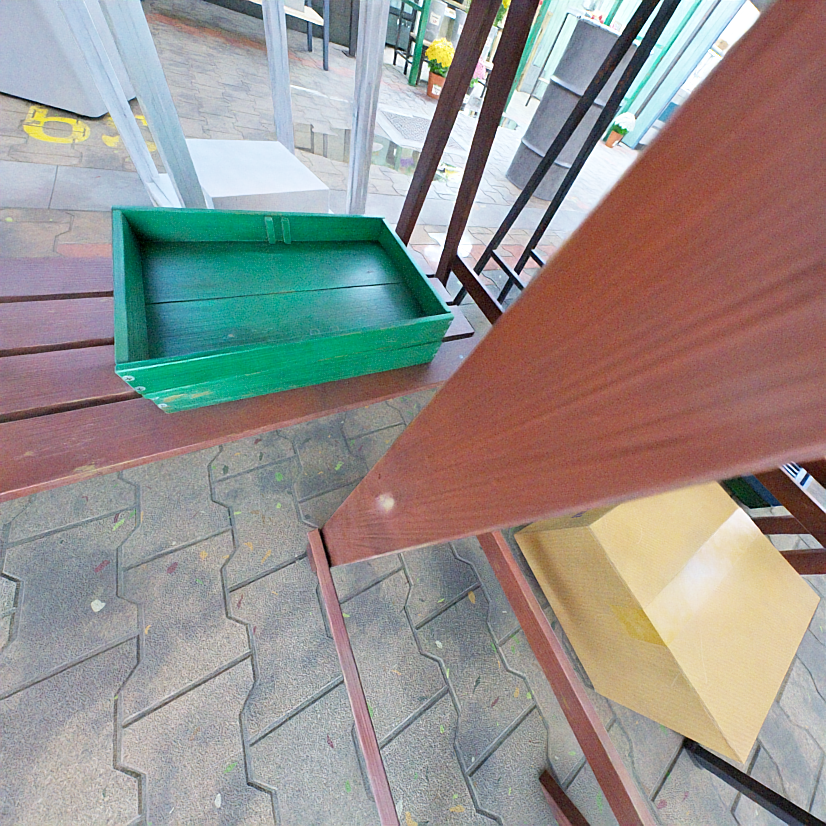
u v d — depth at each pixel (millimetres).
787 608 468
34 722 347
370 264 499
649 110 4443
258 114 1488
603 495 52
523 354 62
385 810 227
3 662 365
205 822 342
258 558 492
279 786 370
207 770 362
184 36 1834
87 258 423
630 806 271
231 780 363
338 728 410
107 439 306
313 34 2860
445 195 1574
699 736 373
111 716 364
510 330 63
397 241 483
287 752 386
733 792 493
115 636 402
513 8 421
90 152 958
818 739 575
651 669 412
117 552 449
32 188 806
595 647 495
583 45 1464
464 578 561
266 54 2104
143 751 357
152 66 386
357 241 527
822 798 523
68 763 338
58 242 732
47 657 376
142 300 329
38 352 346
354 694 258
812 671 651
